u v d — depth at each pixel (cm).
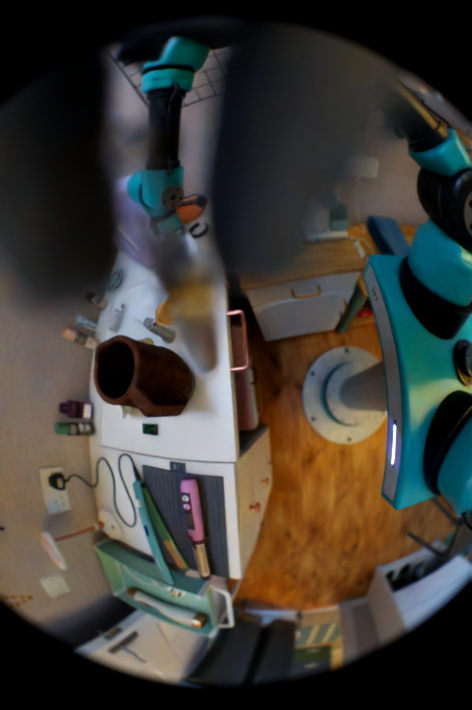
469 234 6.9
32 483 24.5
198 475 33.8
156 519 31.8
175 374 31.8
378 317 29.6
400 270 24.1
